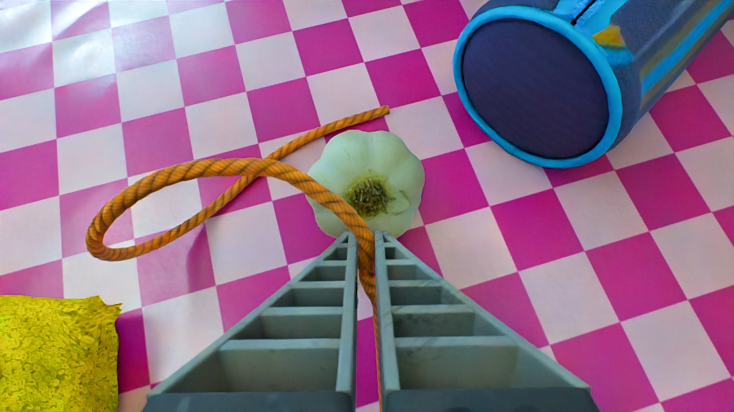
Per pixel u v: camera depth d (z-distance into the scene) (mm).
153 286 193
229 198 204
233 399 69
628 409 173
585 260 195
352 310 92
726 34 241
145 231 202
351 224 124
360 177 173
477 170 212
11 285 194
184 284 193
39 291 193
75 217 205
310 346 81
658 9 148
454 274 194
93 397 155
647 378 177
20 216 206
